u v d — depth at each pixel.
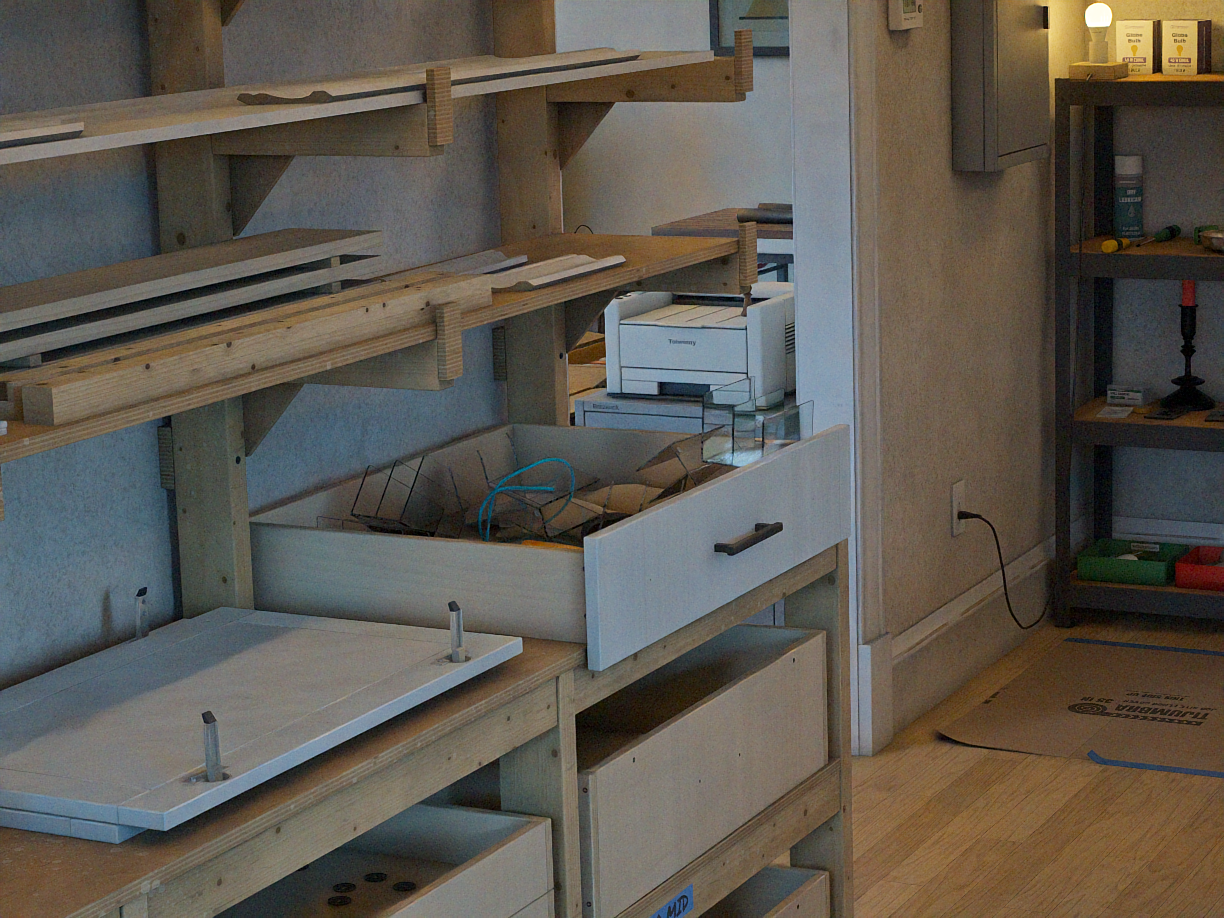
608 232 9.466
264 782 2.946
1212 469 6.892
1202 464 6.901
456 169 4.231
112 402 2.860
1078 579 6.773
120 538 3.551
